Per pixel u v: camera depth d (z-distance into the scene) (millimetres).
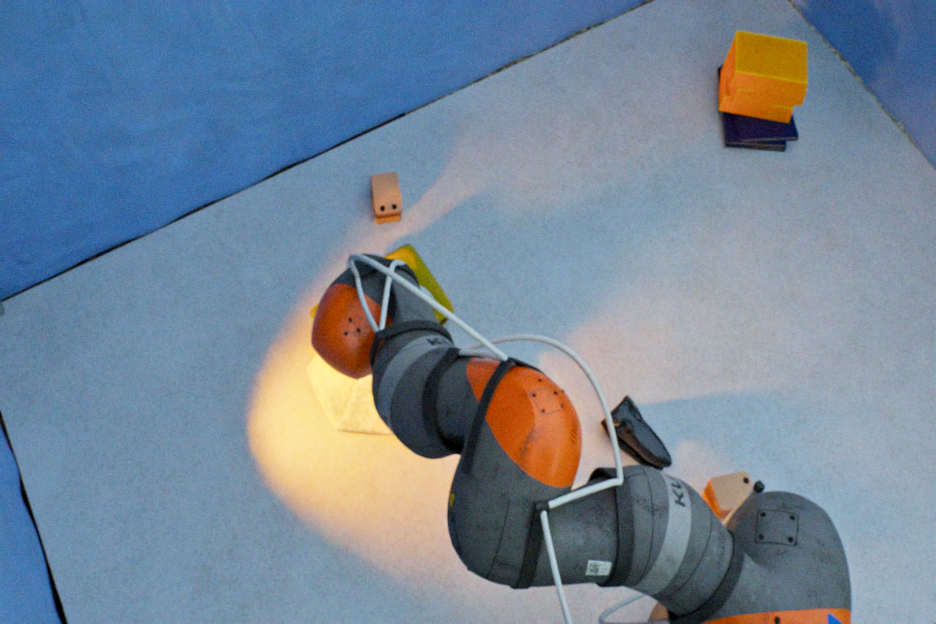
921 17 2006
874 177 2098
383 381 1296
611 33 2260
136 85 1694
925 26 2006
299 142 2021
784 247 2008
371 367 1349
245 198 2014
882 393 1864
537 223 2012
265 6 1726
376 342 1322
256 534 1696
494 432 1134
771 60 2026
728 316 1928
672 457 1789
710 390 1853
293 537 1696
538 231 2003
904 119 2153
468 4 1992
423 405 1237
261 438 1776
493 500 1123
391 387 1281
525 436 1115
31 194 1743
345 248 1968
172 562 1668
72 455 1749
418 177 2054
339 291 1420
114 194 1850
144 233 1964
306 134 2013
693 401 1842
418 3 1918
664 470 1777
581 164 2085
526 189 2050
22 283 1886
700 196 2058
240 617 1631
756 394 1853
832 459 1798
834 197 2070
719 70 2191
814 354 1897
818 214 2048
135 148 1791
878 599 1684
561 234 2002
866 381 1874
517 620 1645
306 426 1790
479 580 1673
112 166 1797
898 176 2102
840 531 1737
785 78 2005
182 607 1635
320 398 1796
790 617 1211
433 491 1743
